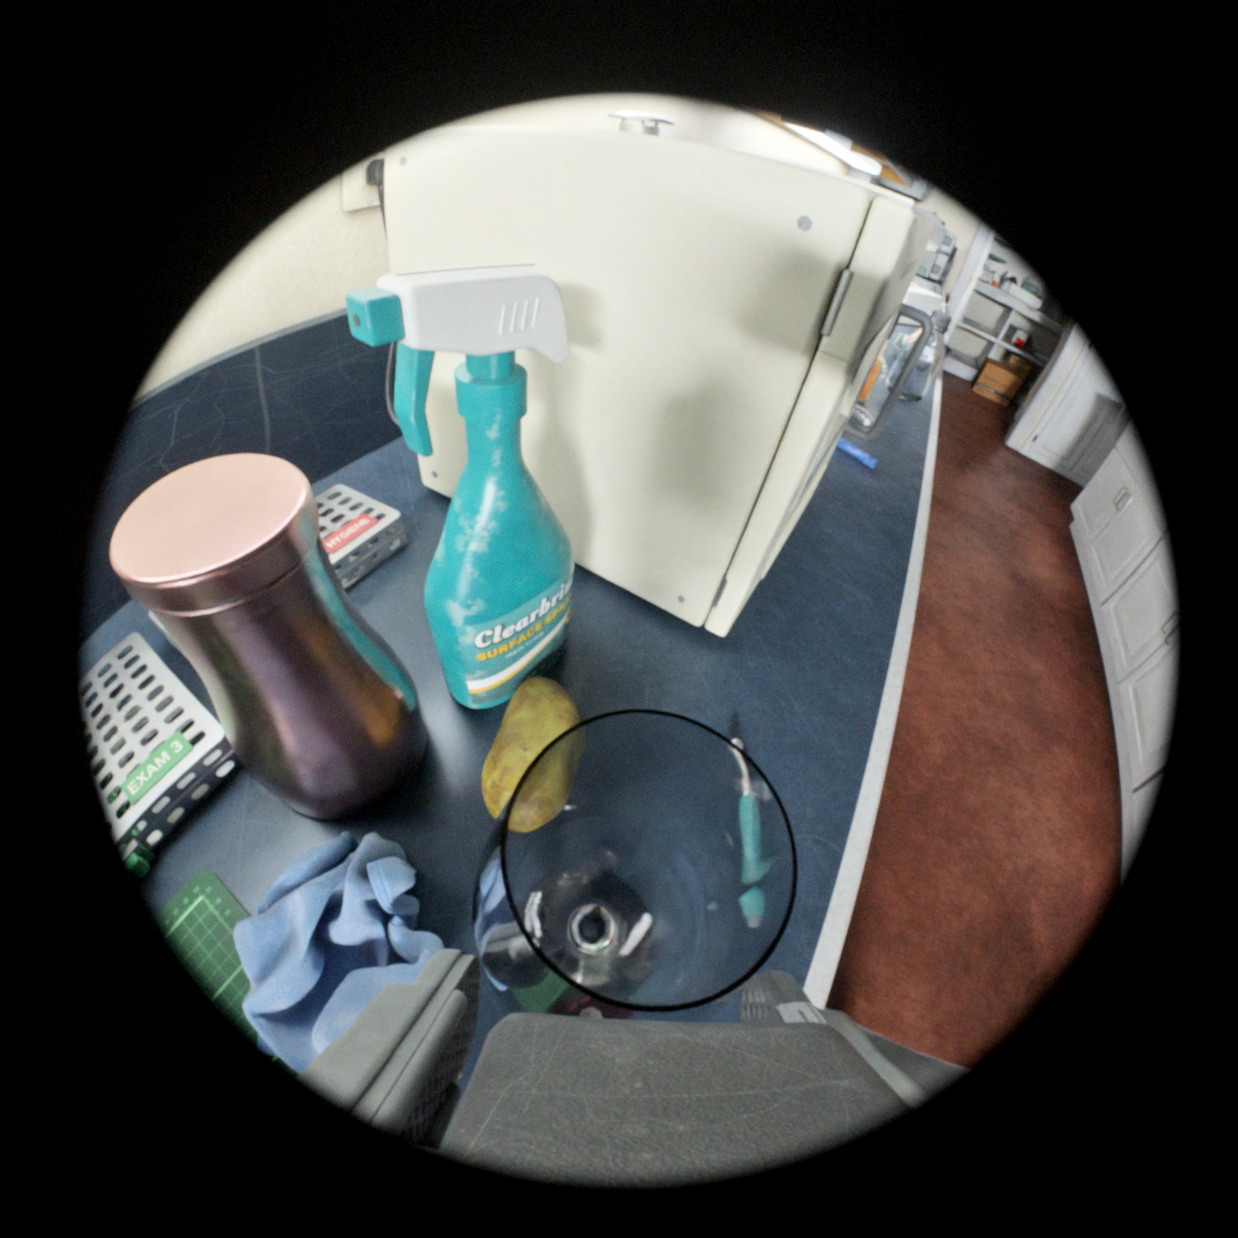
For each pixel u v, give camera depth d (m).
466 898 0.271
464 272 0.167
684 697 0.384
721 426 0.291
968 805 1.323
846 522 0.584
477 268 0.169
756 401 0.271
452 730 0.337
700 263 0.235
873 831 1.237
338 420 0.474
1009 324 4.069
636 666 0.396
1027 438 3.169
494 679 0.323
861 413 0.827
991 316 4.118
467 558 0.252
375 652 0.250
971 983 1.006
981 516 2.450
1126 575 1.788
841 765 0.365
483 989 0.243
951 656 1.710
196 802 0.271
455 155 0.247
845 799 0.347
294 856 0.268
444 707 0.347
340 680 0.222
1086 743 1.542
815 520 0.575
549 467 0.385
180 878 0.243
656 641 0.417
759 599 0.470
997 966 1.034
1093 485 2.357
